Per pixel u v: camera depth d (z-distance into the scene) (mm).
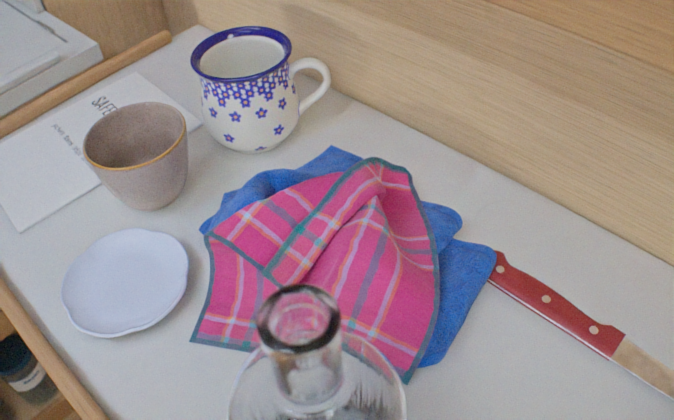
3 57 684
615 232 466
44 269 465
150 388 388
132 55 676
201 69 503
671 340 392
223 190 521
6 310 418
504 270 433
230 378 392
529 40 421
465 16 449
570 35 394
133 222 499
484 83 476
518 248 460
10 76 626
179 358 404
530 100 453
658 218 427
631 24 256
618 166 428
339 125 578
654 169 405
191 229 490
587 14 269
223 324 421
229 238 410
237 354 405
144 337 417
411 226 461
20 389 918
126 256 463
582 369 382
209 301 436
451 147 551
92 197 523
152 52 699
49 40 705
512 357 393
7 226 502
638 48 260
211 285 441
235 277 438
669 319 404
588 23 271
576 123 434
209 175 536
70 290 434
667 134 382
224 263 439
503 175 520
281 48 524
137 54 681
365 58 562
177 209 507
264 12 632
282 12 610
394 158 541
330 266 404
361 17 532
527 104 457
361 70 577
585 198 469
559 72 418
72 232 494
